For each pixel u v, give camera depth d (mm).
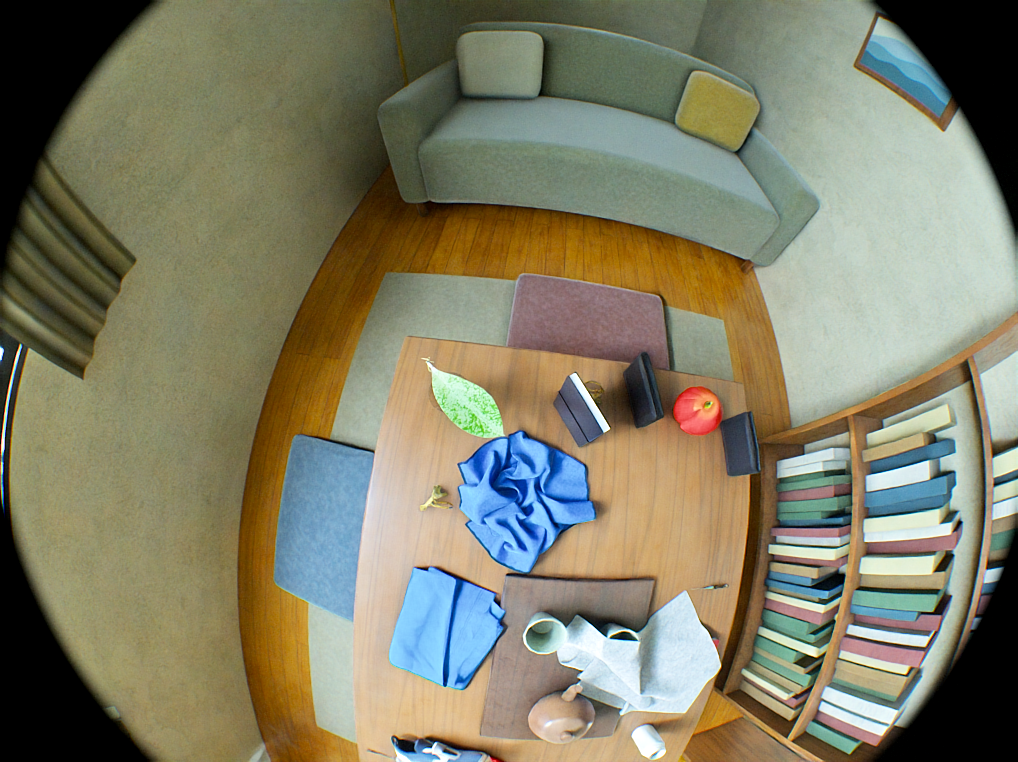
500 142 800
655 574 413
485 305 1008
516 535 432
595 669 326
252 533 708
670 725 272
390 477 470
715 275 1113
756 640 517
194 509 514
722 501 453
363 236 1156
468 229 1155
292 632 592
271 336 889
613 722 284
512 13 1164
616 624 359
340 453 760
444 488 467
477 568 421
